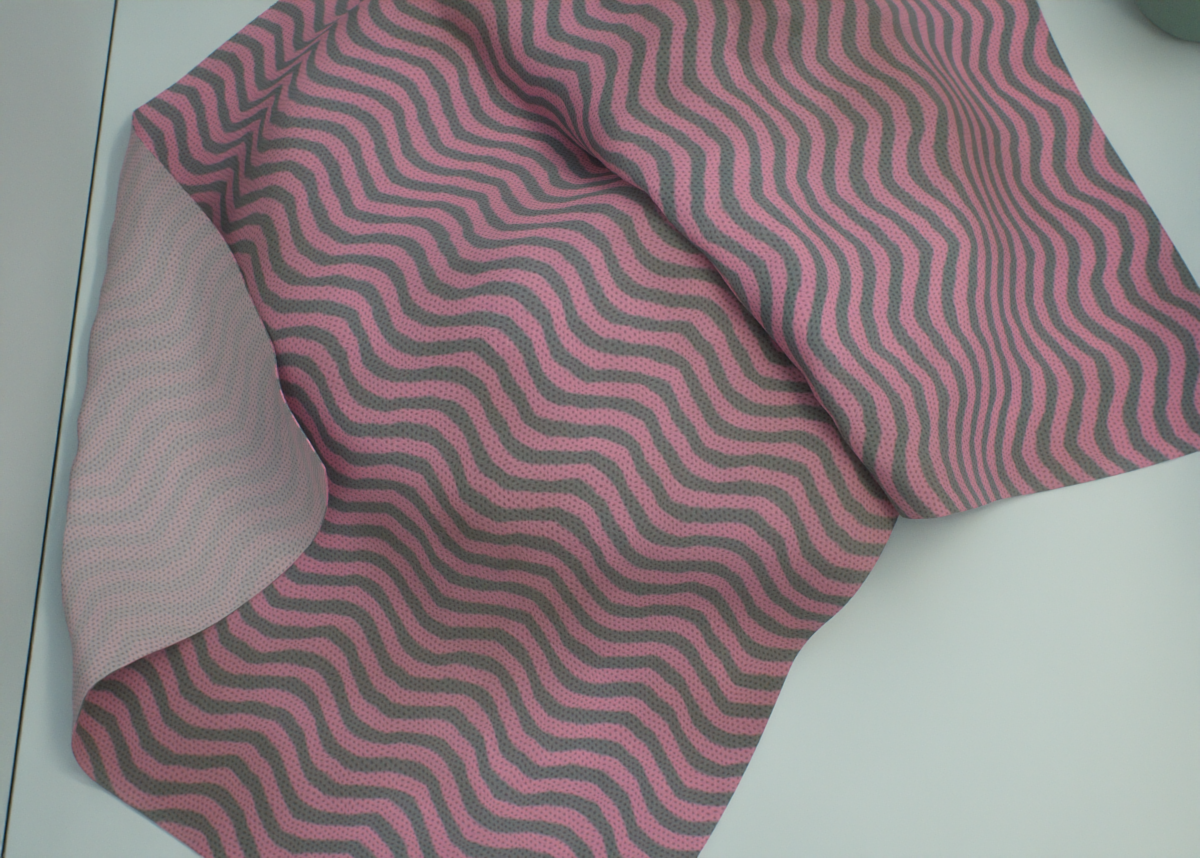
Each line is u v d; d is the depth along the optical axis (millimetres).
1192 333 759
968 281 714
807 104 733
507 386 687
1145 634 710
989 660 710
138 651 705
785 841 686
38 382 750
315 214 735
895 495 679
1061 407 747
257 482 743
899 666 711
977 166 747
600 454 683
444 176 748
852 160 725
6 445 714
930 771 694
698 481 681
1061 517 731
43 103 762
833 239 701
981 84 799
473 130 767
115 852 699
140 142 790
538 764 702
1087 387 751
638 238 698
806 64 740
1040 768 692
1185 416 744
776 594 695
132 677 725
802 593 690
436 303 698
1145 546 724
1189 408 746
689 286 700
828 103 735
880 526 689
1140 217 782
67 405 776
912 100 740
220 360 752
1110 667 706
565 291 690
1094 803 685
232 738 713
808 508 680
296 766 707
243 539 743
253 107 811
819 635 717
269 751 710
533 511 681
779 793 694
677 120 711
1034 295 757
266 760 709
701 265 701
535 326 686
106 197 817
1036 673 706
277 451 734
